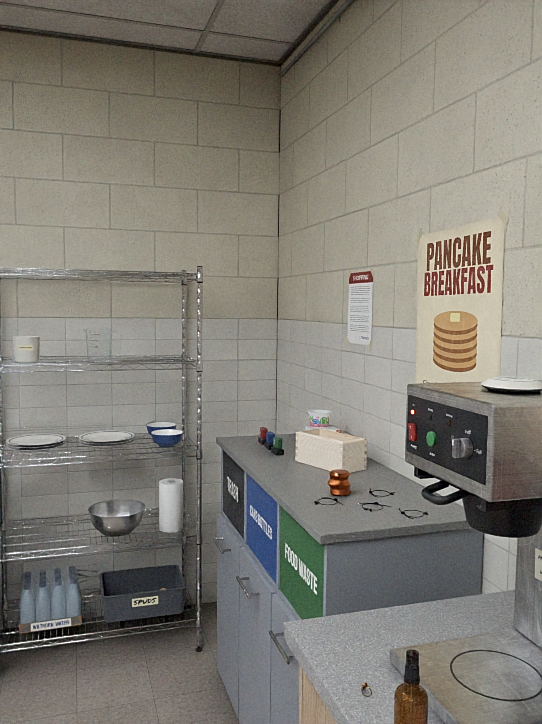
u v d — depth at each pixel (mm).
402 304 2167
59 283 3143
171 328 3323
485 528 1119
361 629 1405
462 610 1499
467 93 1799
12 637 3118
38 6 2765
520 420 995
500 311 1668
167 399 3347
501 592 1596
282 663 1908
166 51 3207
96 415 3247
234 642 2486
